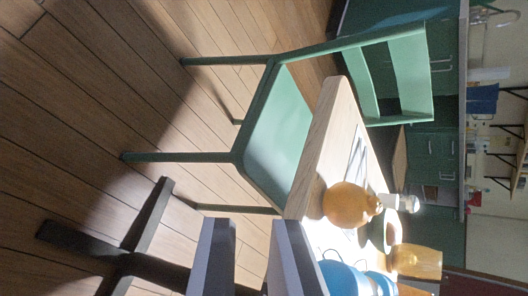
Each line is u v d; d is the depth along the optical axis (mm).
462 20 1894
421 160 3303
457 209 3966
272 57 971
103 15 958
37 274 832
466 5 1926
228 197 1480
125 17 1018
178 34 1203
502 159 3682
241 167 800
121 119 1016
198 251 72
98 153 956
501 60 2708
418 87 968
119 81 1006
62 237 853
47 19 834
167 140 1170
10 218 780
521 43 2542
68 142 884
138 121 1067
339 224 448
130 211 1052
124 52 1019
